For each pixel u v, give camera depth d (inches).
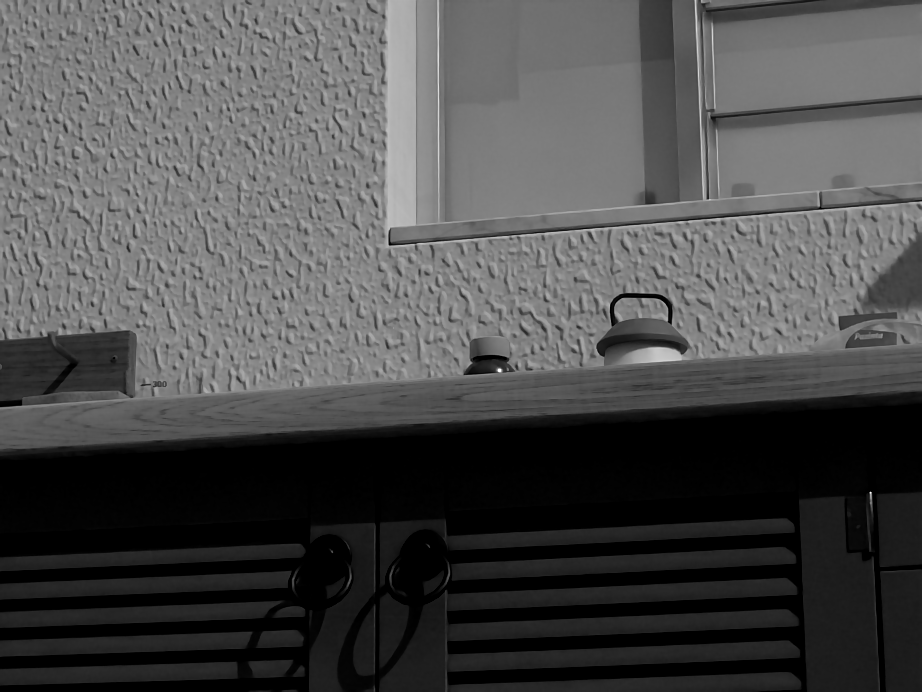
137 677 75.79
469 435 75.35
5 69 108.31
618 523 73.22
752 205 96.91
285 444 76.55
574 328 97.50
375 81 103.04
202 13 106.31
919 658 69.28
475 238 99.93
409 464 75.19
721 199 97.36
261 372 100.70
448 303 99.29
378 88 102.91
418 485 74.91
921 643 69.38
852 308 94.60
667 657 71.42
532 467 74.08
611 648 72.15
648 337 90.66
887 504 70.78
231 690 75.07
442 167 106.91
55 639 77.12
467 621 73.65
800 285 95.43
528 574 73.28
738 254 96.49
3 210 106.27
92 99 106.61
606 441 73.67
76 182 105.65
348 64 103.62
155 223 104.02
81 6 108.14
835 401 70.83
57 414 77.24
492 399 73.38
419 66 107.93
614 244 98.04
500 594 73.50
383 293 100.20
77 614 77.03
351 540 75.01
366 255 100.89
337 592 74.65
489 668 72.79
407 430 74.57
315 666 74.18
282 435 75.03
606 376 72.60
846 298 94.78
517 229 99.37
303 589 75.60
